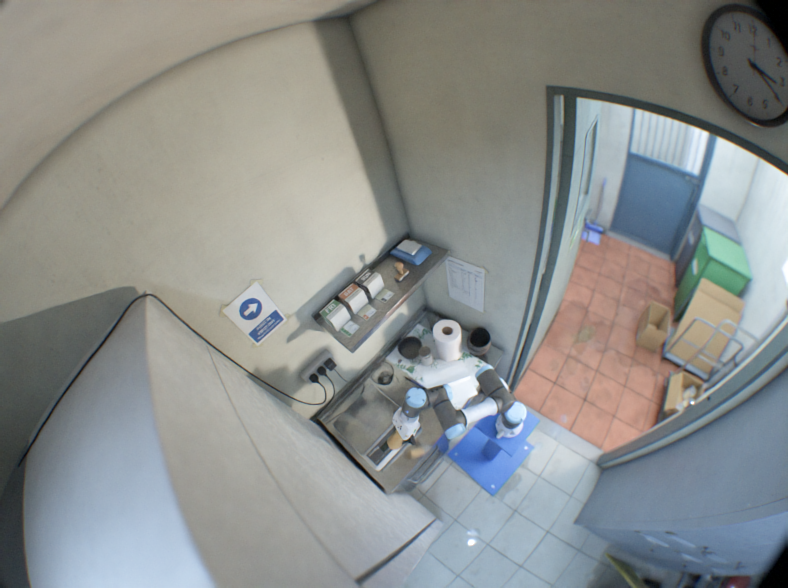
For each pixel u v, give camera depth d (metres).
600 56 0.291
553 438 1.559
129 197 0.462
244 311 0.829
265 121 0.627
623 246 2.461
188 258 0.639
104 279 0.477
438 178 0.910
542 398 1.792
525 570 0.993
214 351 0.742
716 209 1.251
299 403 1.201
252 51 0.496
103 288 0.481
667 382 1.287
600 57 0.293
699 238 1.353
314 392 1.246
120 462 0.210
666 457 0.634
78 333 0.447
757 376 0.242
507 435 1.019
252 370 0.941
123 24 0.128
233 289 0.776
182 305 0.671
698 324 1.218
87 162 0.346
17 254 0.262
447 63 0.558
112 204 0.435
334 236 0.975
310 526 0.340
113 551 0.121
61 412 0.316
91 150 0.342
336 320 0.957
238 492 0.279
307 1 0.372
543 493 1.325
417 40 0.550
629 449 0.957
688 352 1.313
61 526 0.126
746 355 0.683
